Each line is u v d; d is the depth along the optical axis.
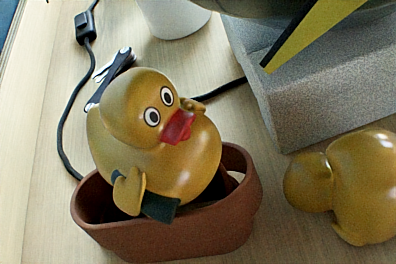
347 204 0.221
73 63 0.511
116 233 0.255
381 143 0.216
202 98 0.391
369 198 0.210
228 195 0.242
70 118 0.443
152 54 0.469
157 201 0.210
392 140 0.219
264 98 0.278
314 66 0.274
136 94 0.191
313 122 0.303
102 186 0.292
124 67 0.464
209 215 0.239
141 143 0.200
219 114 0.378
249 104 0.374
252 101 0.375
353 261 0.259
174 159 0.212
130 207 0.209
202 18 0.460
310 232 0.281
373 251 0.259
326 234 0.277
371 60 0.269
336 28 0.252
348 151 0.217
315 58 0.278
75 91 0.462
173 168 0.212
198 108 0.228
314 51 0.283
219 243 0.277
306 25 0.092
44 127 0.448
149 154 0.213
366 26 0.283
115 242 0.265
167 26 0.453
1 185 0.349
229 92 0.392
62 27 0.583
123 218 0.326
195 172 0.217
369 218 0.216
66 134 0.428
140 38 0.498
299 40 0.097
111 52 0.498
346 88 0.283
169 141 0.200
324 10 0.086
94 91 0.459
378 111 0.309
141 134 0.195
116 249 0.274
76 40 0.545
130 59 0.467
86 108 0.418
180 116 0.202
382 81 0.286
